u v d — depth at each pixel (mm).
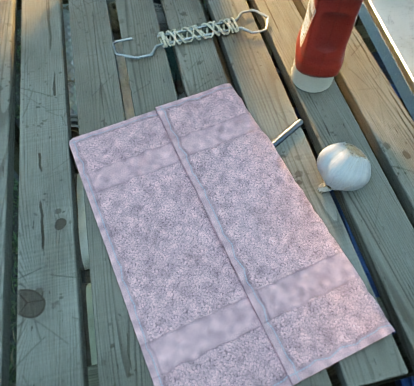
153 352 322
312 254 361
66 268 361
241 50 507
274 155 409
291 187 394
